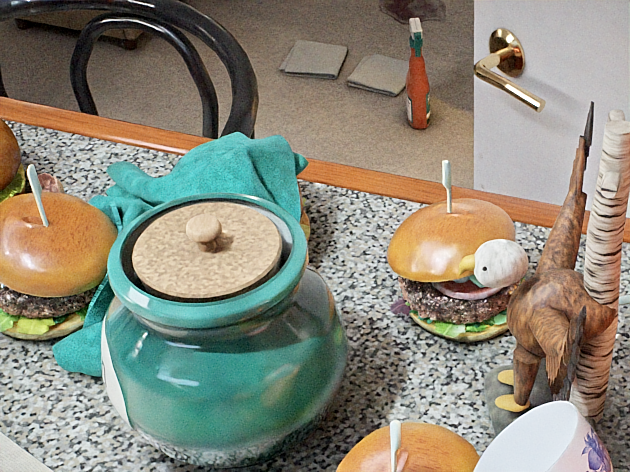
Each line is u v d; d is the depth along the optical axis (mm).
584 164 852
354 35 3380
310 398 833
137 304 776
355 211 1104
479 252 802
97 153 1170
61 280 942
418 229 955
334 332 849
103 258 964
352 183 1129
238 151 976
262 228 825
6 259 937
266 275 796
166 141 1179
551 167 1612
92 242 962
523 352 848
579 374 856
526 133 1615
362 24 3423
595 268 794
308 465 886
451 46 3335
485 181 1737
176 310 770
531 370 847
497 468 759
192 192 998
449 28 3404
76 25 3277
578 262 1049
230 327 790
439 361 962
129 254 827
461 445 786
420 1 3513
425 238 943
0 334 990
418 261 938
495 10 1541
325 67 3238
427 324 976
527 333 823
